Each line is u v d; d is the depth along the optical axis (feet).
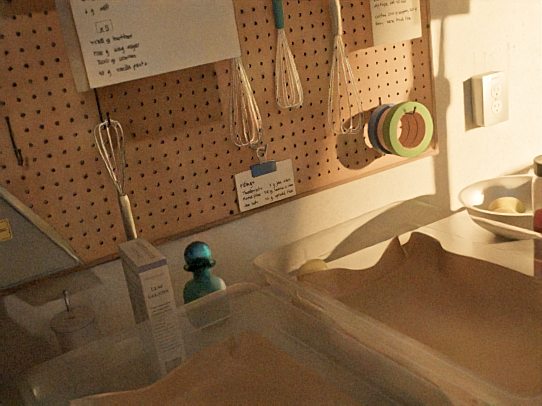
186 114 3.973
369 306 3.797
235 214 4.290
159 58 2.786
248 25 4.041
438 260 3.955
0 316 3.782
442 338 3.370
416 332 3.461
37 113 3.635
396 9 4.366
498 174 5.529
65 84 3.594
